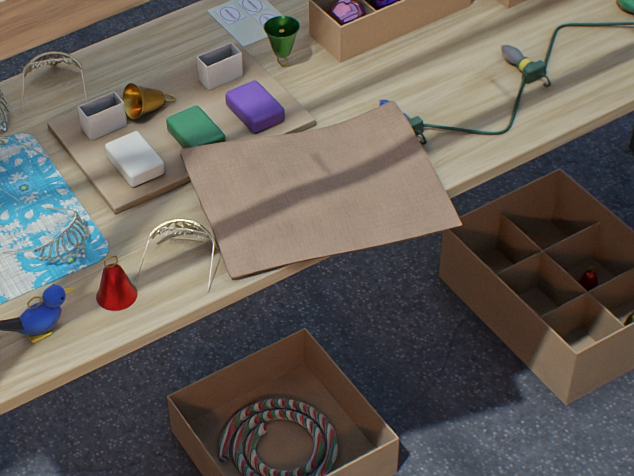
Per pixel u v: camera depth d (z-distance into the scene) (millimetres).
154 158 1715
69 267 1643
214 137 1733
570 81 1798
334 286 2579
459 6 1920
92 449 2367
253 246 1614
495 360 2421
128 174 1703
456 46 1871
